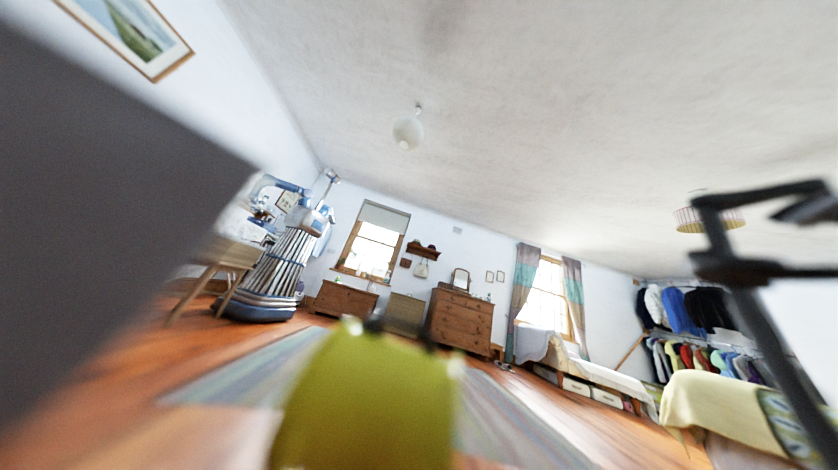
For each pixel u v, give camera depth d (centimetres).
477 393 145.4
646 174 213.5
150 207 27.9
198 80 171.0
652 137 181.2
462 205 354.0
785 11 125.2
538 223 343.8
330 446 39.5
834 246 261.1
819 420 66.8
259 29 186.8
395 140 187.7
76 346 25.6
